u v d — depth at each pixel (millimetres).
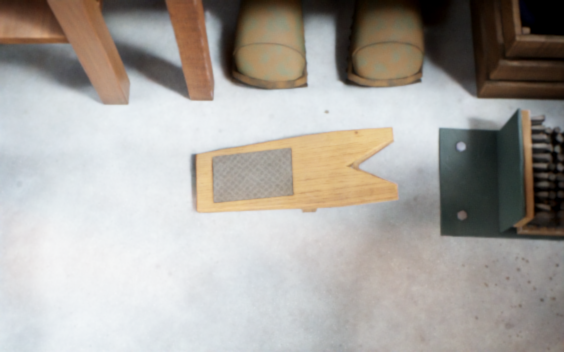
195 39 953
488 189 1109
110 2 1194
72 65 1178
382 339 1084
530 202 1003
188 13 887
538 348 1072
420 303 1091
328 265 1106
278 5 1084
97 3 954
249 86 1158
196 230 1123
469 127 1132
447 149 1122
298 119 1146
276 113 1149
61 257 1126
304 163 1076
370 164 1129
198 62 1020
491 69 1054
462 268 1096
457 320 1084
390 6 1078
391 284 1097
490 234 1098
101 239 1127
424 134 1133
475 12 1128
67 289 1117
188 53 994
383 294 1095
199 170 1119
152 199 1134
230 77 1162
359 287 1098
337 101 1148
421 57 1100
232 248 1116
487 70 1090
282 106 1150
